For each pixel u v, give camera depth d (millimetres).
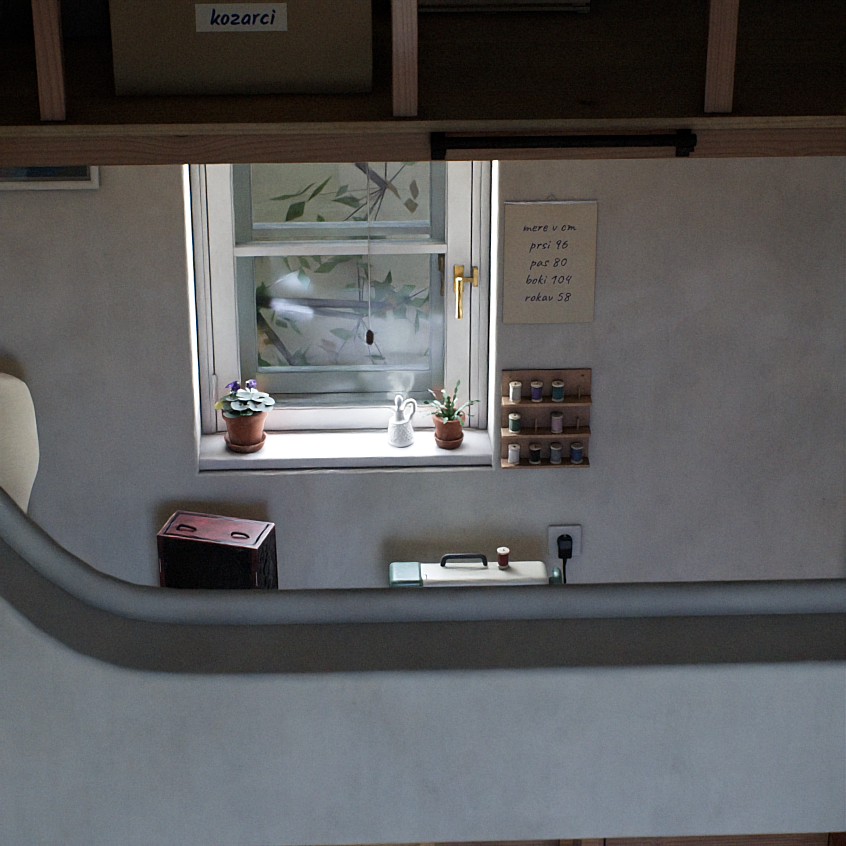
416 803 2301
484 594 2328
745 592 2338
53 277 5137
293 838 2314
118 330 5202
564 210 5116
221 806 2292
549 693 2249
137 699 2230
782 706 2269
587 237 5148
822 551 5551
